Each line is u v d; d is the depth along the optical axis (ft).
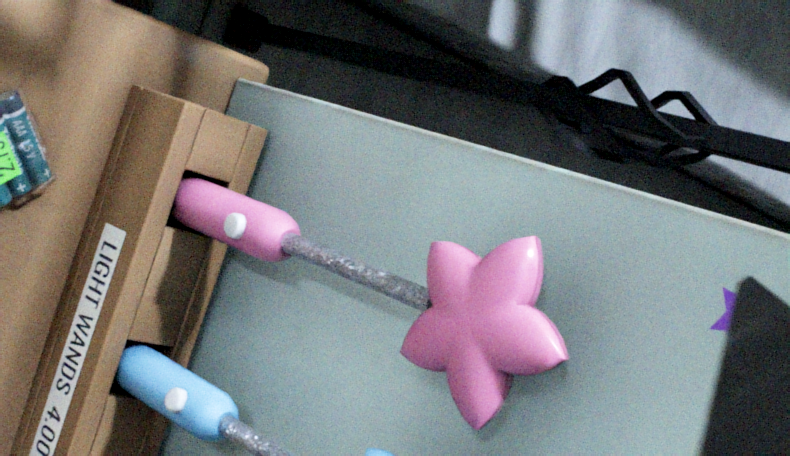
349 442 1.608
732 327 0.337
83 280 1.778
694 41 2.652
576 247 1.433
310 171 1.769
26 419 1.806
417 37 2.850
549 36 2.287
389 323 1.605
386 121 1.688
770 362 0.286
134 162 1.754
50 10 1.672
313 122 1.788
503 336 1.316
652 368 1.332
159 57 1.822
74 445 1.719
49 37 1.682
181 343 1.810
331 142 1.753
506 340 1.313
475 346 1.340
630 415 1.338
